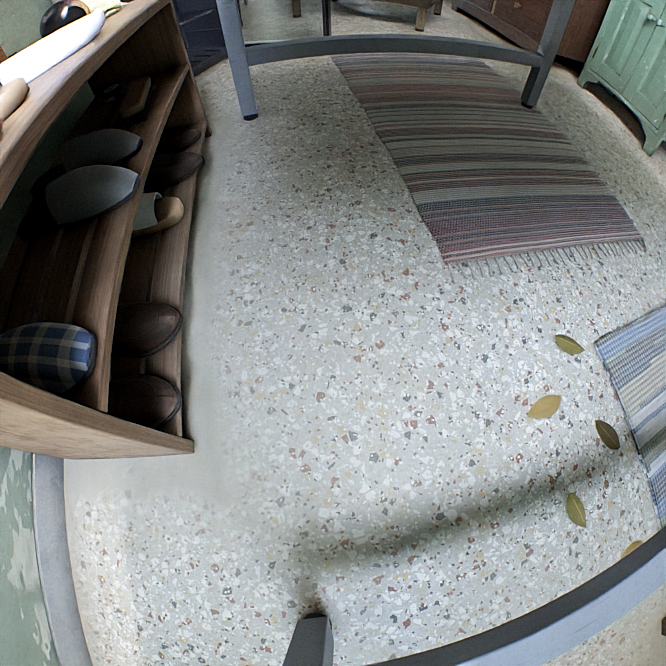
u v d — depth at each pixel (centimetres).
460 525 44.0
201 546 43.0
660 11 45.5
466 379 53.2
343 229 66.0
